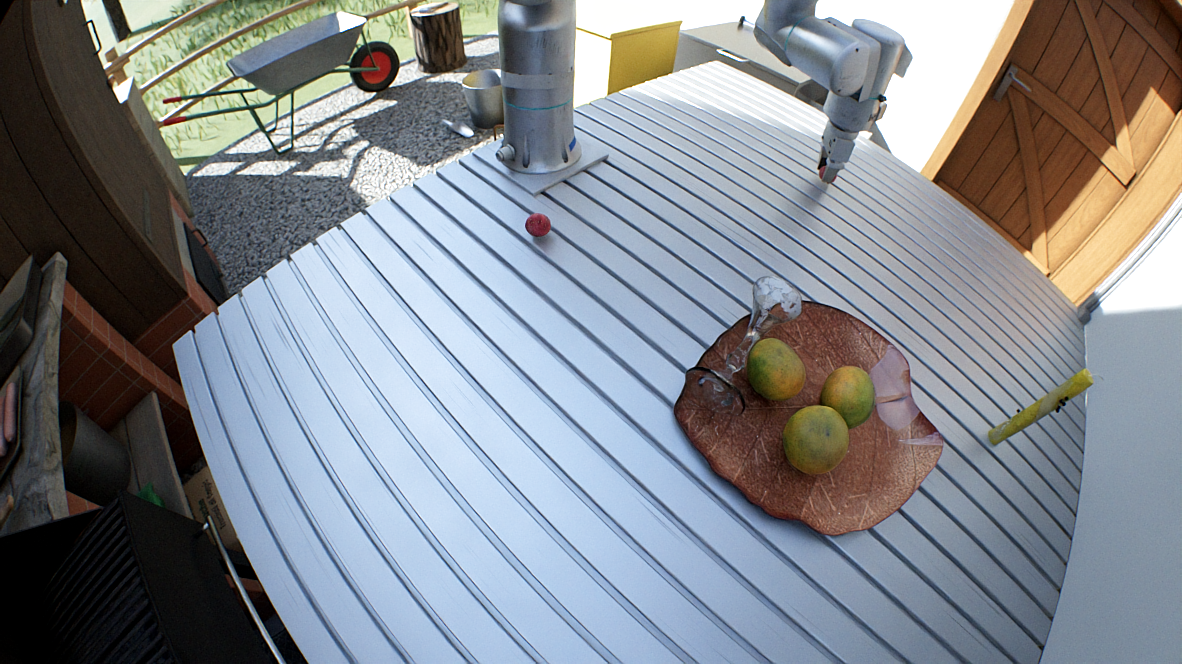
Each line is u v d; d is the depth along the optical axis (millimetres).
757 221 724
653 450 493
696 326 590
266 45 1889
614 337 571
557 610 406
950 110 1357
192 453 1128
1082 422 557
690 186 759
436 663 355
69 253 584
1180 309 354
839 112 647
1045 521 455
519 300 592
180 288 951
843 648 381
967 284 714
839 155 719
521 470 470
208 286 1215
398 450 468
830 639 387
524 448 483
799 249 696
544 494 458
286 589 369
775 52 615
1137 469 358
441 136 2205
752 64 1439
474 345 549
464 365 533
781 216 739
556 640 380
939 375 584
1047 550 430
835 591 415
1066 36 927
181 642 297
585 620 392
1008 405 563
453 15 2408
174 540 413
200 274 1182
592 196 722
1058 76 1085
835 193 805
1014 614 385
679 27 1894
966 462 515
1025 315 688
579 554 435
